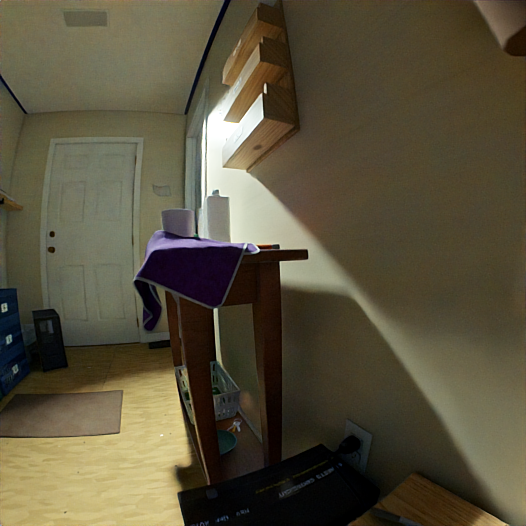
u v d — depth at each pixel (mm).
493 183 186
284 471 362
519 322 162
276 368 505
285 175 593
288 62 519
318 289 493
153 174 2233
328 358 463
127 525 385
